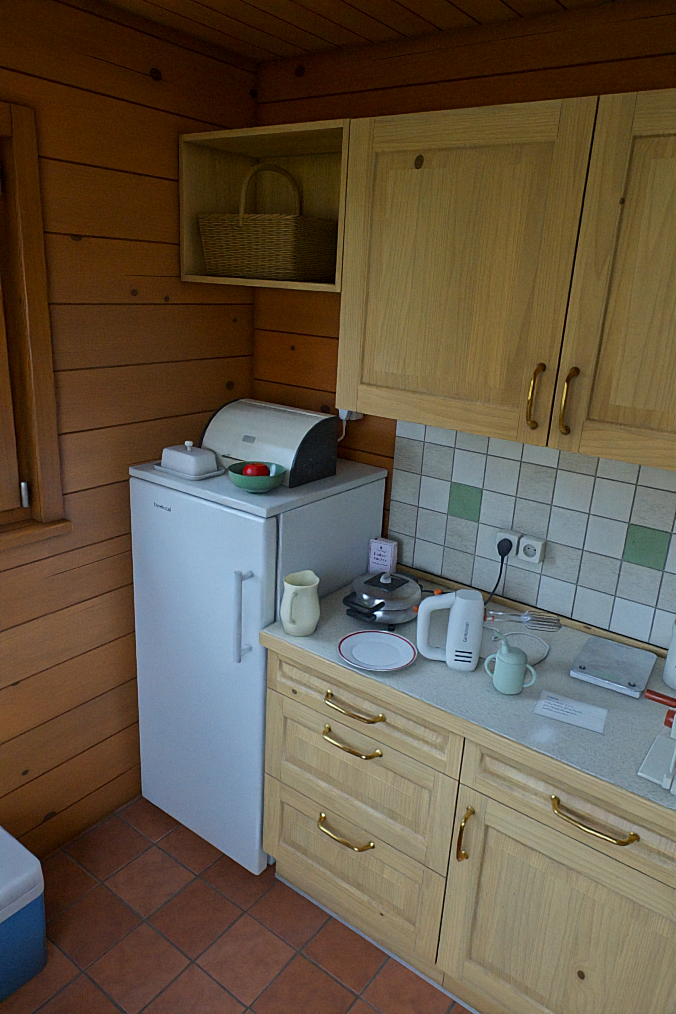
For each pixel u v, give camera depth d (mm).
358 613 1893
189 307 2213
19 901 1764
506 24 1750
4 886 1733
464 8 1685
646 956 1434
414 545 2251
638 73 1605
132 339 2070
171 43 1955
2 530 1889
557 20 1680
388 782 1757
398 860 1793
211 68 2076
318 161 2134
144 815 2440
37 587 2003
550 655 1825
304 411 2119
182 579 2054
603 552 1887
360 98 2029
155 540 2090
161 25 1916
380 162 1679
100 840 2324
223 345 2365
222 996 1849
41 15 1662
